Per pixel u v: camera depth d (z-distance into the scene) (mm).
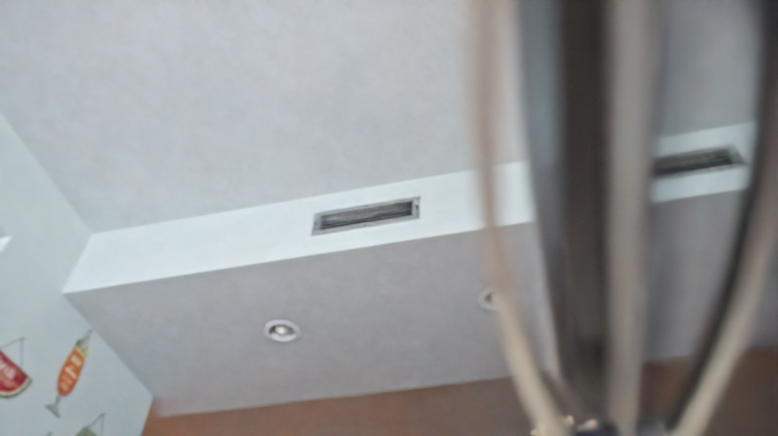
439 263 2469
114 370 2887
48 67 2307
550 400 610
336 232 2508
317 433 4090
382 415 3926
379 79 2321
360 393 3110
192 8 2146
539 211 569
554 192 514
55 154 2578
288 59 2271
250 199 2729
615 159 436
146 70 2310
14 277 2387
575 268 556
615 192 455
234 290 2597
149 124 2471
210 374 3017
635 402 518
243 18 2168
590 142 464
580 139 463
